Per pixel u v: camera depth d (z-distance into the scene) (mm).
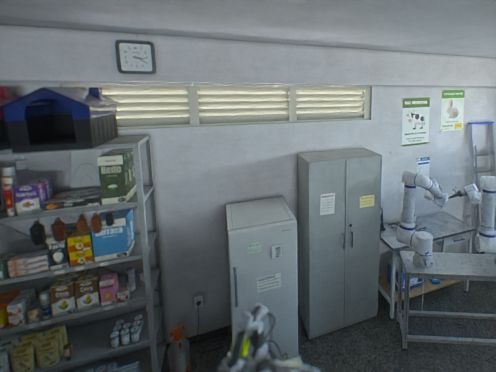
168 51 2324
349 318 2975
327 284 2818
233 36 2327
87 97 1956
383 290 3260
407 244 2813
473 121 3890
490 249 2676
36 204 1899
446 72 3474
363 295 3008
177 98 2522
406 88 3396
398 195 3549
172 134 2498
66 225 2130
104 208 2039
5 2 1427
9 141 1852
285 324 2468
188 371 2503
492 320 3089
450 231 3309
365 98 3220
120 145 2029
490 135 3978
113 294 2140
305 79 2799
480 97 3885
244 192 2805
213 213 2715
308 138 2994
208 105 2625
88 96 1995
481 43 2601
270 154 2858
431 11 1543
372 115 3260
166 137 2483
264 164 2847
